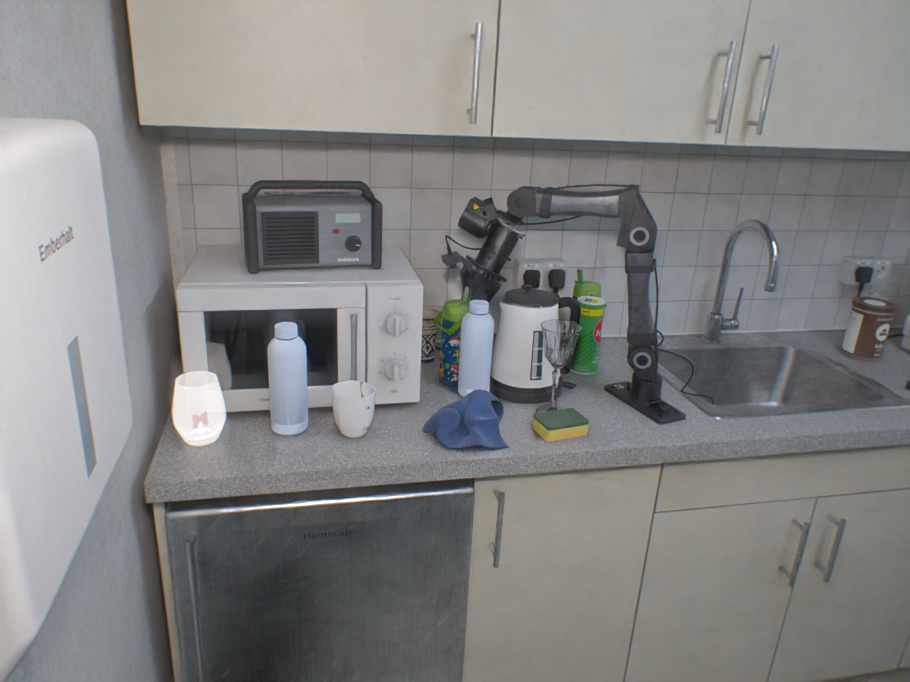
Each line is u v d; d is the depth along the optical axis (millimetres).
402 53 1220
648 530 1455
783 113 1419
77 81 944
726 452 1374
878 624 1733
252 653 1296
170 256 1582
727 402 1922
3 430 375
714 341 1886
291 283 1314
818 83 1412
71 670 849
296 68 1191
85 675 900
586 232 1783
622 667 1586
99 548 978
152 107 1164
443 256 1463
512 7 1233
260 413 1378
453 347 1507
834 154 1860
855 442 1441
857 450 1505
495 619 1450
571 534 1414
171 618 1277
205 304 1262
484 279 1457
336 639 1327
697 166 1785
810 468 1493
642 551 1473
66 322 481
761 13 1335
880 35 1404
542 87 1294
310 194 1599
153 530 1322
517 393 1474
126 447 1142
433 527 1284
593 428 1387
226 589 1234
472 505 1287
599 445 1322
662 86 1343
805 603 1645
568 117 1325
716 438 1372
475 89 1226
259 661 1306
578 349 1635
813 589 1633
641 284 1400
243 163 1544
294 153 1560
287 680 1337
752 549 1542
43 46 820
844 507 1559
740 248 1899
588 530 1420
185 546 1185
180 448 1236
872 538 1615
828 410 1516
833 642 1719
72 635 856
